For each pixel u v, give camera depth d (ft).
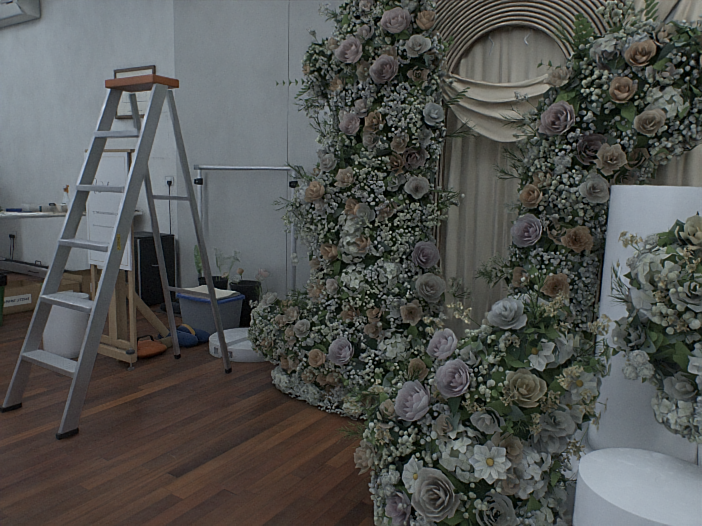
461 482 4.809
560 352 4.613
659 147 5.881
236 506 5.769
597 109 6.075
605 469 3.507
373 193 7.899
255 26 13.084
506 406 4.545
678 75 5.733
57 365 7.514
